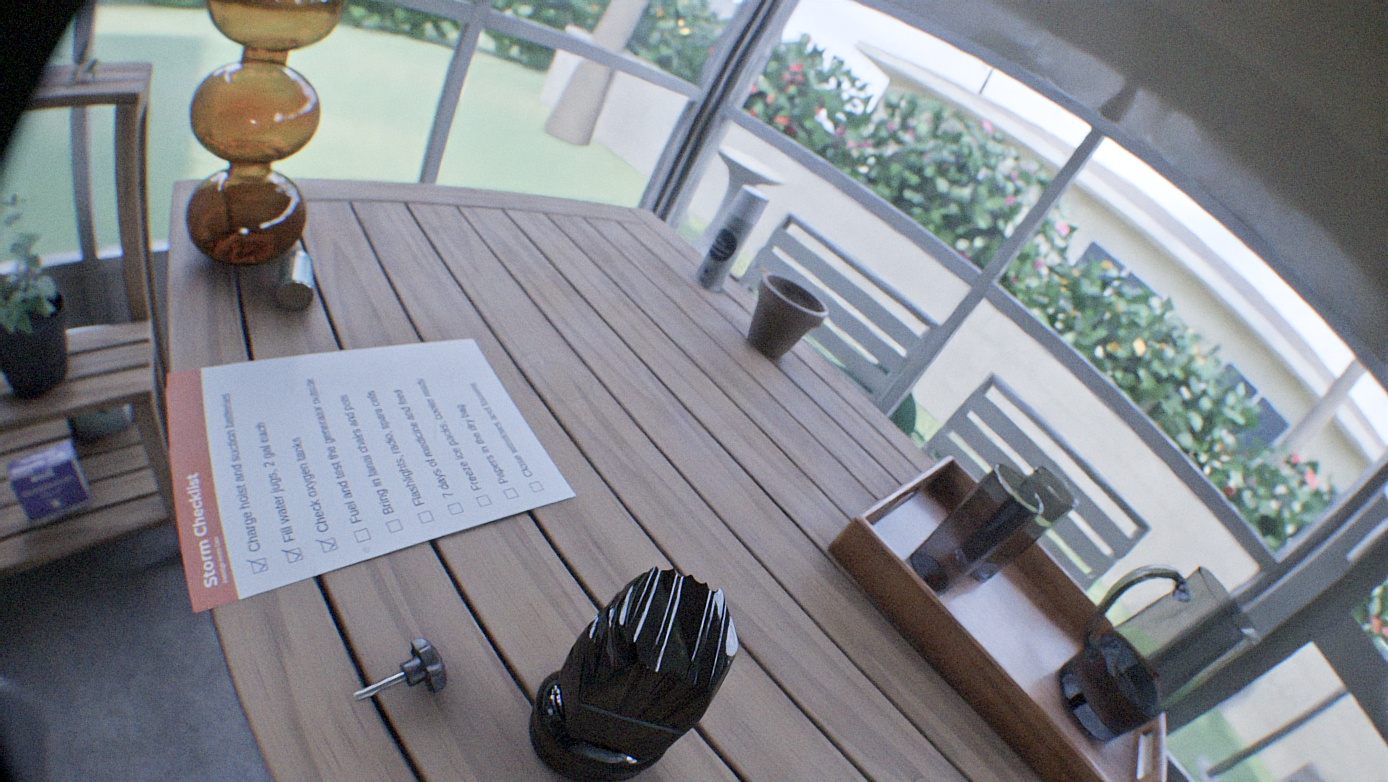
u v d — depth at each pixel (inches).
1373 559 29.71
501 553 13.35
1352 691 31.78
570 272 26.53
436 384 16.11
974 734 17.34
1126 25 30.27
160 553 25.34
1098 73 32.92
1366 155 22.65
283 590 9.17
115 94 12.11
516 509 14.54
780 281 31.43
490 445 15.65
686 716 8.10
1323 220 26.25
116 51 13.52
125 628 20.71
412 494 12.88
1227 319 34.91
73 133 13.88
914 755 15.38
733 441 22.97
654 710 8.00
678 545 17.04
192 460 9.31
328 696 8.41
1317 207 26.28
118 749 16.28
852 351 47.33
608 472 17.72
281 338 13.45
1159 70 30.15
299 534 10.21
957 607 22.04
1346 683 32.14
